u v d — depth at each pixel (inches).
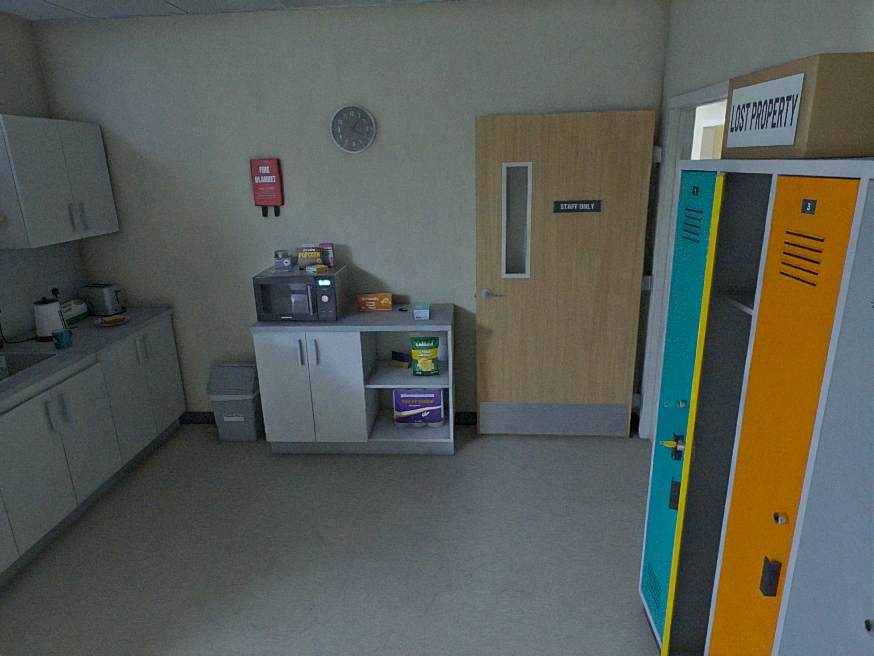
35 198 118.19
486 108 133.41
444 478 131.56
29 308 132.32
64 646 88.03
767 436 50.97
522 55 129.59
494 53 129.83
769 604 50.84
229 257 148.06
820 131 49.71
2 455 97.74
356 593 97.18
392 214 142.11
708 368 66.74
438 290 147.15
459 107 133.72
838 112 49.23
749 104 58.67
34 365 109.15
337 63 132.55
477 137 129.52
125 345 132.54
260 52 132.90
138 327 135.76
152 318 141.73
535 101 132.29
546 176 130.56
